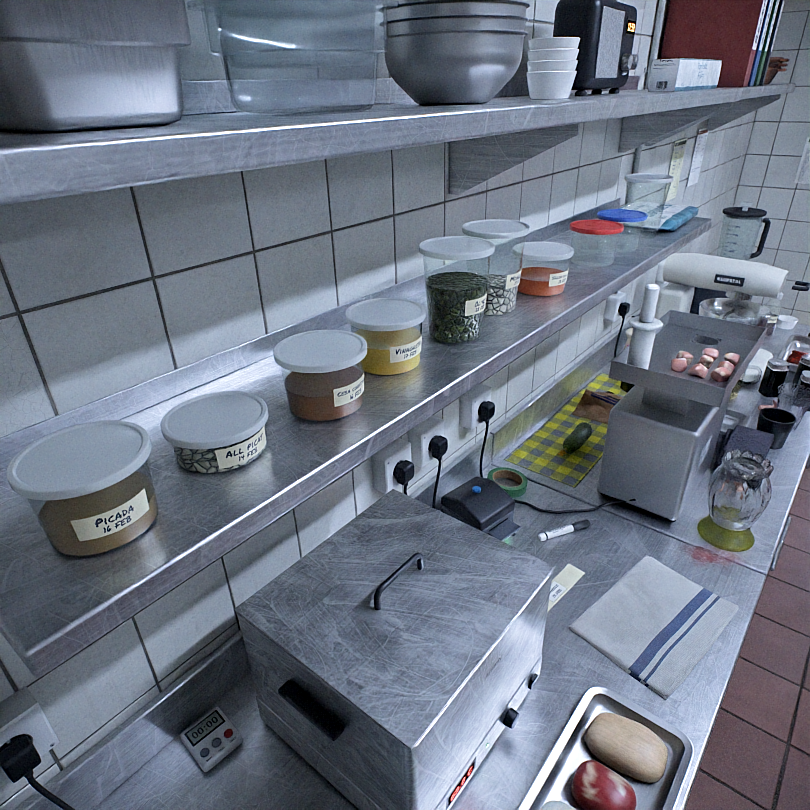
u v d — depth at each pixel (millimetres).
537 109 744
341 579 874
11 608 456
